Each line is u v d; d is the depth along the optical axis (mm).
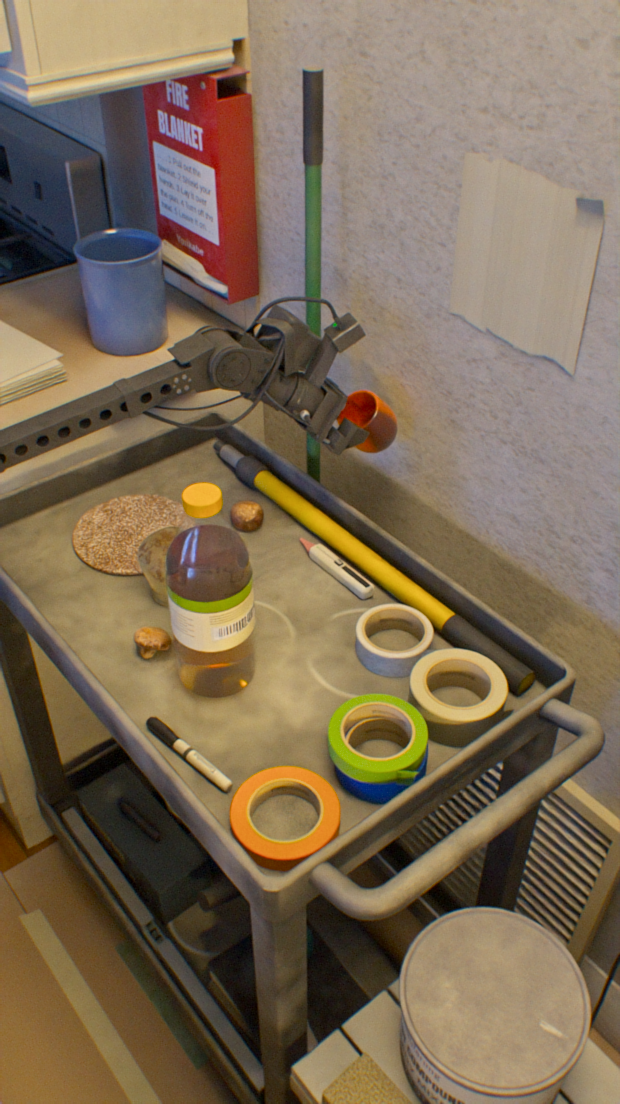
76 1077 1601
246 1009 1471
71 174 1778
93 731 1875
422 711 1123
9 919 1815
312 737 1143
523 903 1613
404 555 1324
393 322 1351
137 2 1225
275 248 1502
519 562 1347
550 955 1093
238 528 1432
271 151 1412
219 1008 1484
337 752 1051
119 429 1547
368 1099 1084
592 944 1591
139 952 1595
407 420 1416
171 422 1249
